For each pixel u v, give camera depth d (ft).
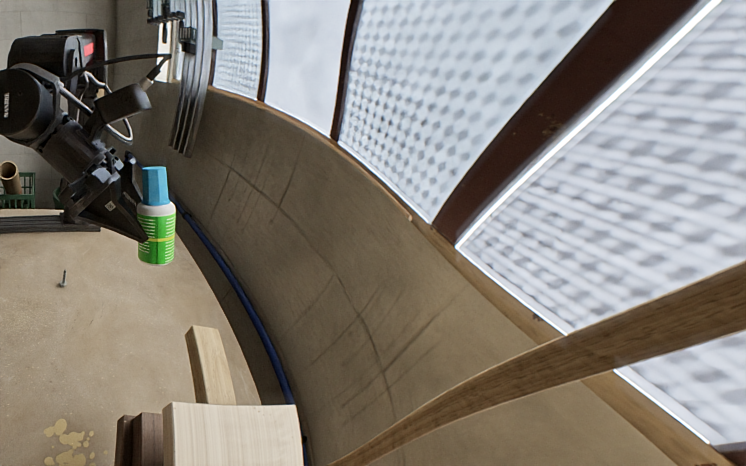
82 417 1.158
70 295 1.693
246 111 1.264
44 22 3.552
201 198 2.287
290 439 0.355
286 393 1.072
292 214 1.093
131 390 1.226
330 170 0.606
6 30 3.768
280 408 0.418
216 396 0.582
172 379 1.238
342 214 0.604
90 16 3.278
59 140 0.752
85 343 1.439
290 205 1.096
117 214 0.802
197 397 0.636
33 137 0.729
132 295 1.666
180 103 2.030
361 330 0.504
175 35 1.954
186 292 1.659
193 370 0.695
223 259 2.016
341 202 0.588
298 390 1.021
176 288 1.690
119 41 3.468
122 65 3.702
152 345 1.394
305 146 0.769
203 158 2.115
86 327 1.514
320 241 0.857
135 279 1.768
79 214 0.831
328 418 0.668
